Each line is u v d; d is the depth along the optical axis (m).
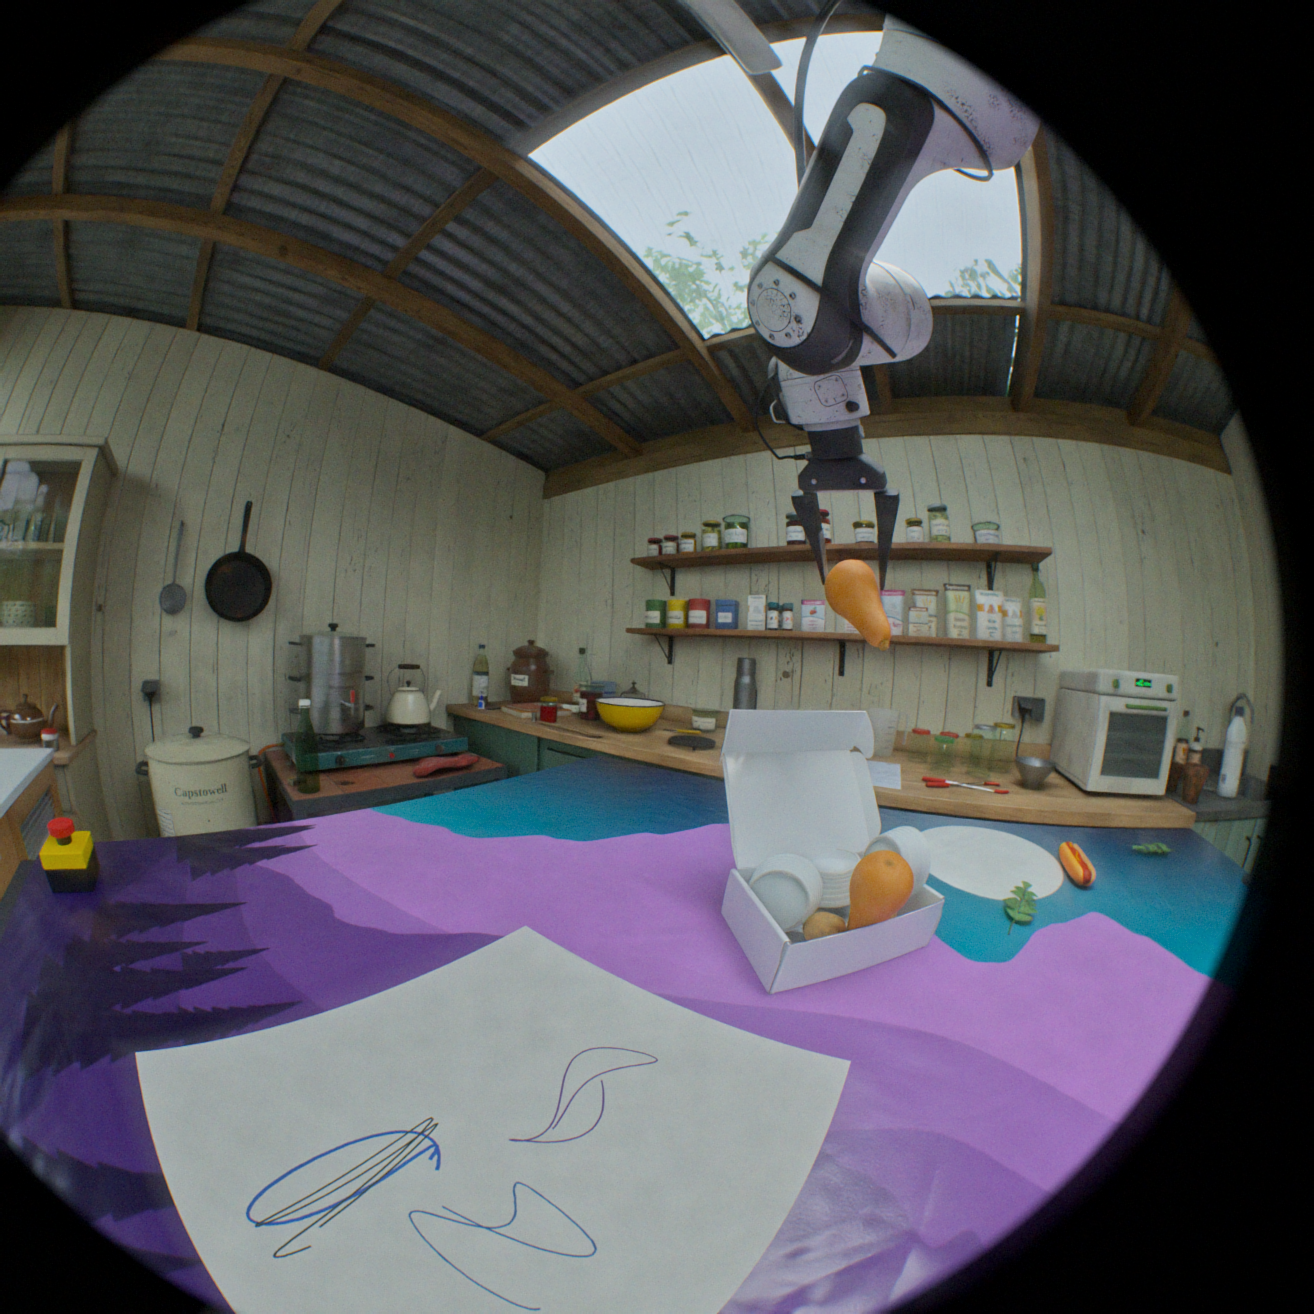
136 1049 0.102
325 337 1.202
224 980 0.222
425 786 1.298
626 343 1.272
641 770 1.057
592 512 2.172
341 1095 0.154
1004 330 0.495
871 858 0.297
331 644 1.297
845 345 0.176
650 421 1.798
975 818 0.621
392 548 1.760
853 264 0.127
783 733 0.489
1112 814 0.296
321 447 1.452
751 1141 0.125
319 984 0.262
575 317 1.165
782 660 1.508
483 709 1.931
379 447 1.649
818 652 1.406
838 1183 0.066
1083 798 0.420
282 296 0.916
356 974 0.288
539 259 0.905
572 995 0.297
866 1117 0.109
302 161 0.386
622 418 1.800
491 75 0.243
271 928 0.317
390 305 0.982
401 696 1.590
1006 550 0.766
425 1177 0.105
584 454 2.234
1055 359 0.422
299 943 0.309
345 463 1.544
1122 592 0.476
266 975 0.250
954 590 0.959
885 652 1.222
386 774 1.318
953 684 1.033
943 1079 0.105
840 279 0.140
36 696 0.660
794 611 1.471
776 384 1.312
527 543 2.354
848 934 0.269
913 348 0.187
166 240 0.436
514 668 2.068
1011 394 0.724
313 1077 0.162
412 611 1.862
